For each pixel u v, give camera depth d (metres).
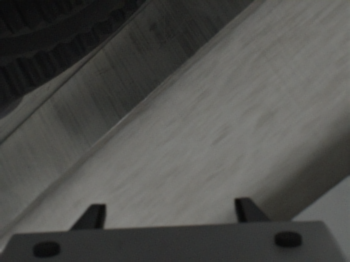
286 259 0.186
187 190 0.649
